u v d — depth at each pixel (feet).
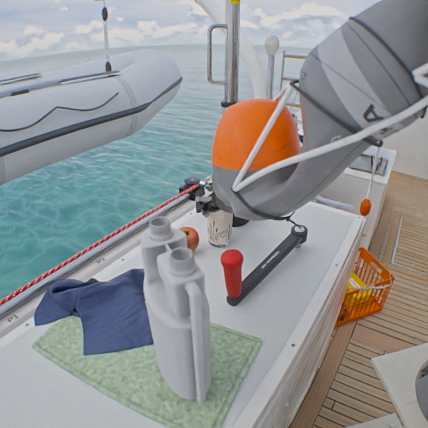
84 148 5.502
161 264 1.144
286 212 1.404
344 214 3.057
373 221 6.025
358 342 4.854
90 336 1.716
